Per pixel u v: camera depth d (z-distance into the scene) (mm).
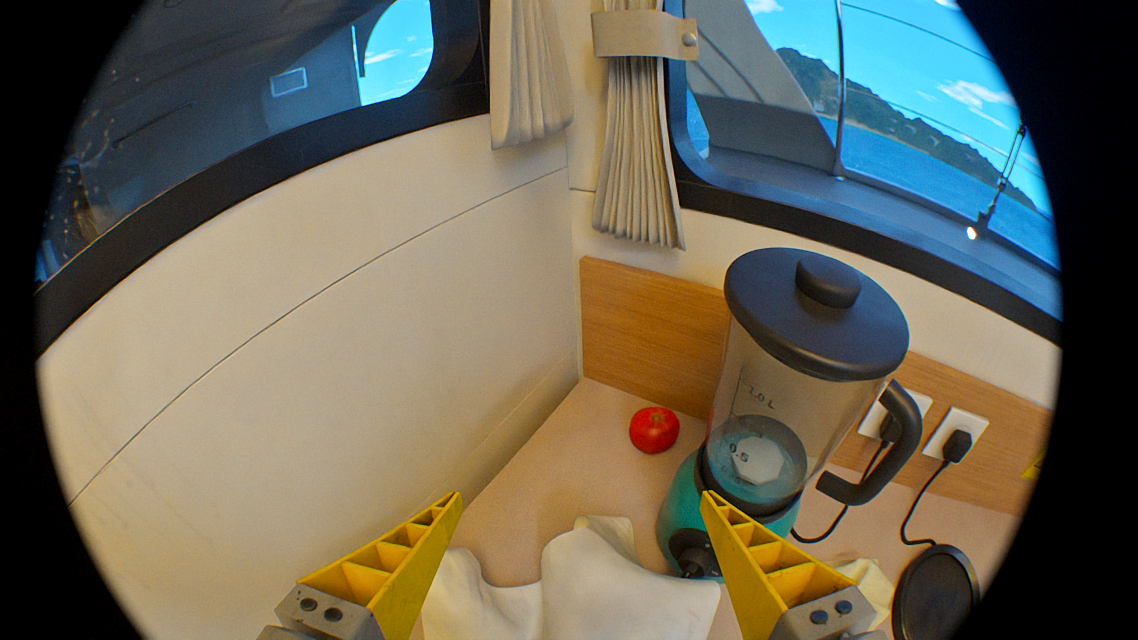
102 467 96
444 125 290
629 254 474
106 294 101
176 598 130
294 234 213
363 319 282
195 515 164
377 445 322
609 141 367
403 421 345
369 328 289
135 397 126
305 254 225
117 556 90
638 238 413
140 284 123
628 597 241
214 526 179
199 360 169
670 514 329
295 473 249
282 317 222
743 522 102
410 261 307
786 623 51
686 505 308
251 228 185
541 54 299
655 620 221
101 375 101
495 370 449
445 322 361
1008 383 191
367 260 271
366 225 261
